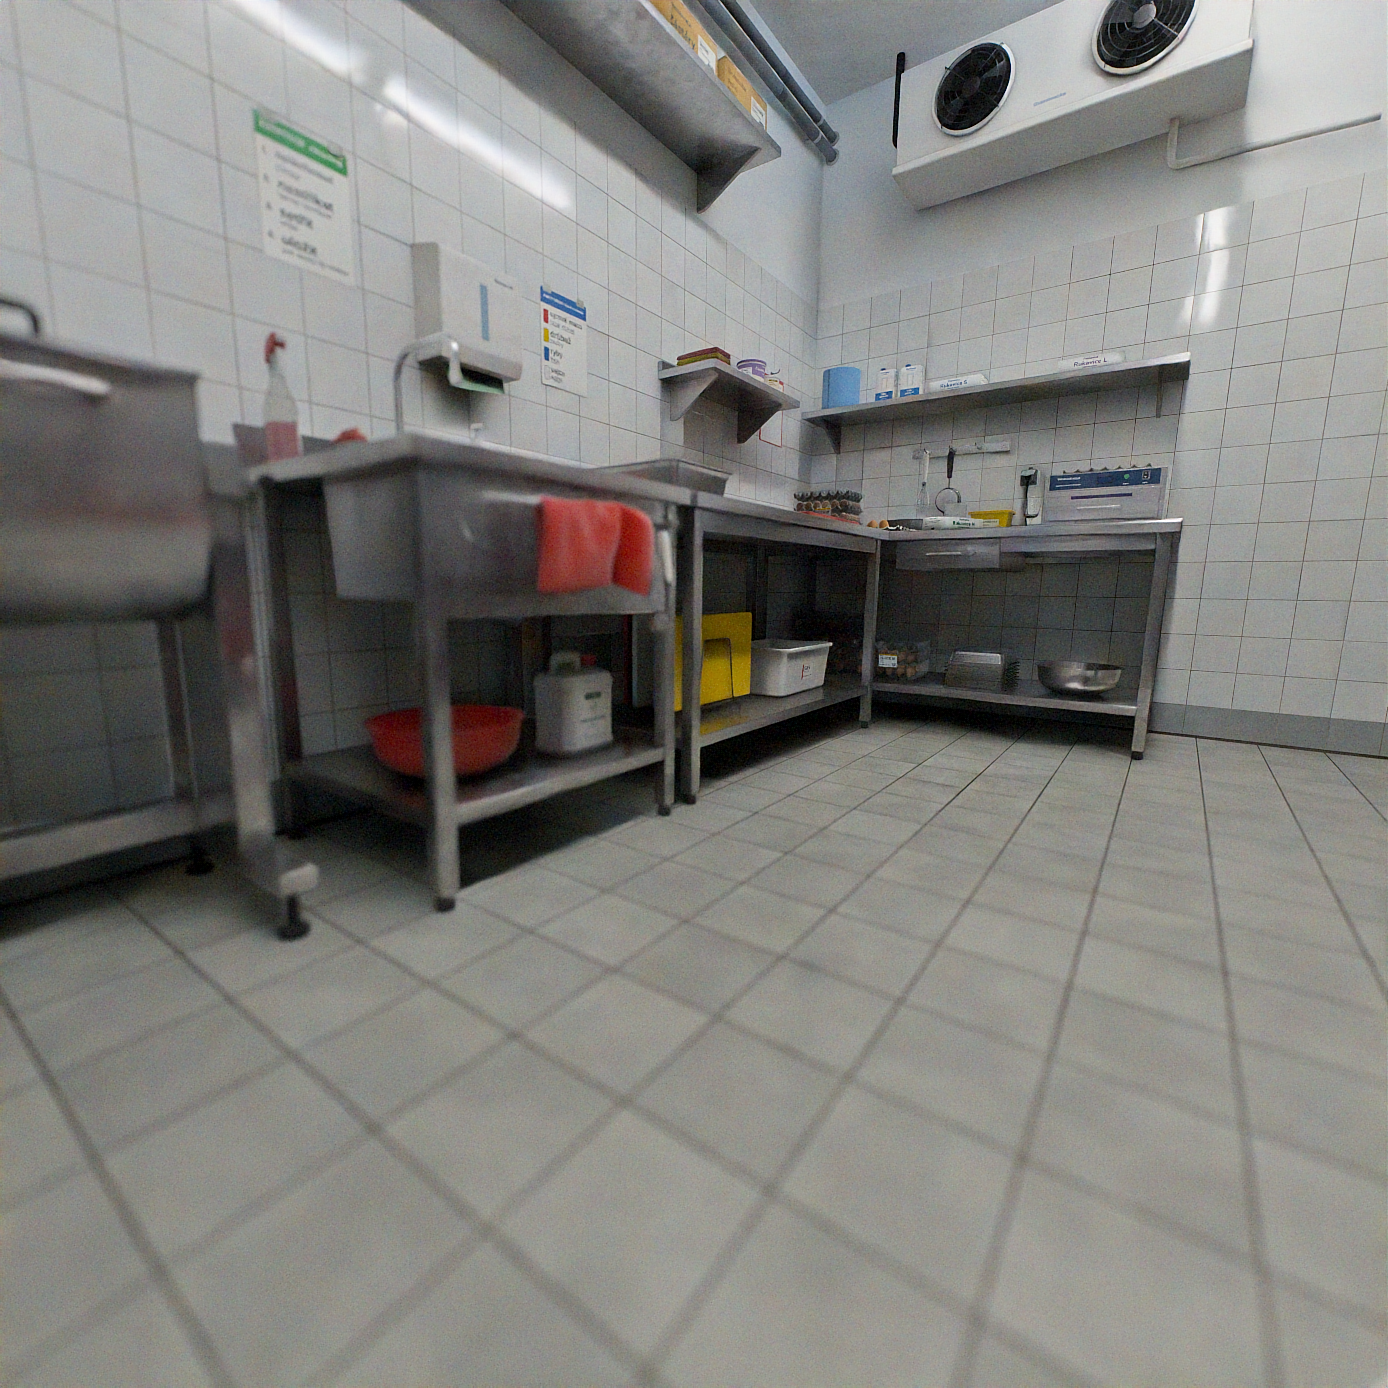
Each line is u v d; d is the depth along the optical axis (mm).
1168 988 1060
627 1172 717
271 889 1154
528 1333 562
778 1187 701
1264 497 2660
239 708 1192
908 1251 635
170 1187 693
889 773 2276
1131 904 1343
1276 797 2057
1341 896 1390
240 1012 975
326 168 1587
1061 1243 644
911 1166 728
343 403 1679
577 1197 687
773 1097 824
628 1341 556
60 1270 608
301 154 1542
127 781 1406
